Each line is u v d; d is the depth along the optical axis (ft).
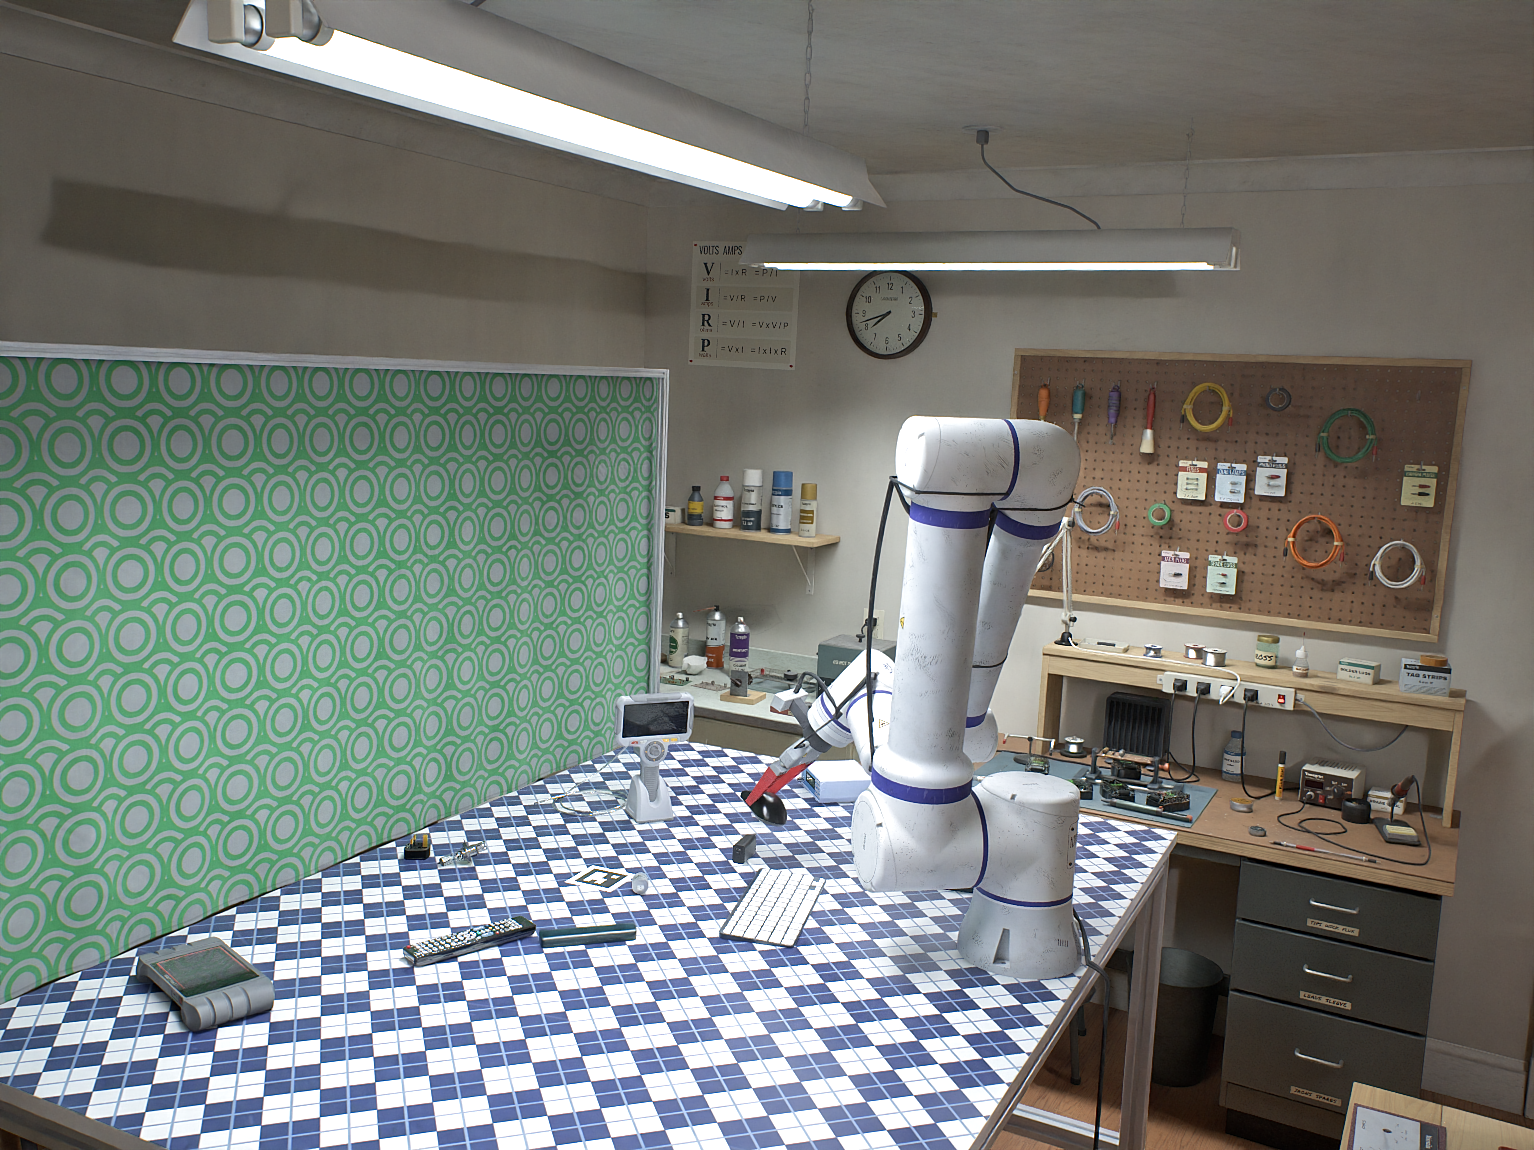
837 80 9.228
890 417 13.776
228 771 7.365
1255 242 11.971
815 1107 5.669
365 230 11.247
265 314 10.440
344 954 6.926
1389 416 11.572
